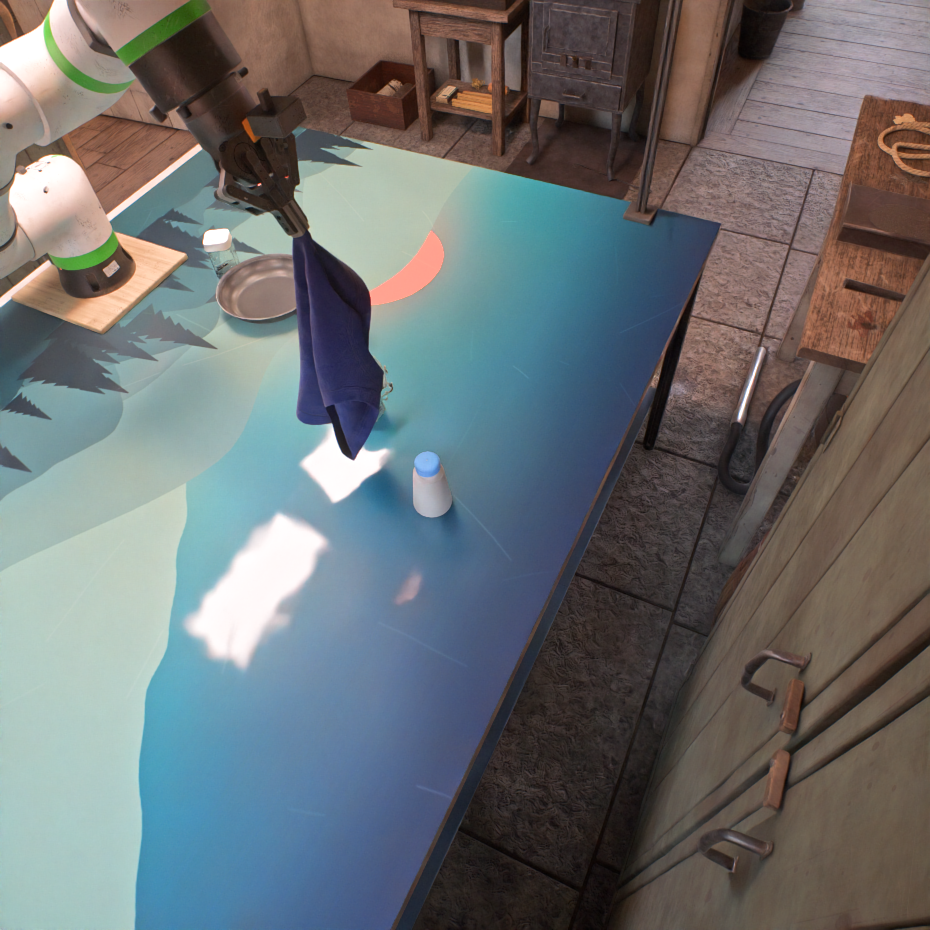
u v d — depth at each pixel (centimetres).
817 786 46.4
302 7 343.6
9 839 84.9
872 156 155.4
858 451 68.7
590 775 158.0
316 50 358.6
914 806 32.3
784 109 327.9
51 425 125.6
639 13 247.9
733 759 75.8
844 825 39.6
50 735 92.4
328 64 361.9
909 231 137.3
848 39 369.3
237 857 82.8
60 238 132.5
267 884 81.0
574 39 256.7
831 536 67.7
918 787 32.5
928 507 44.2
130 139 339.1
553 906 143.1
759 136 314.4
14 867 83.1
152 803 86.9
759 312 245.6
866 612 49.1
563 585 161.3
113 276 144.2
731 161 303.2
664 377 187.5
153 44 64.8
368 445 119.4
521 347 131.8
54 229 129.7
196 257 153.2
